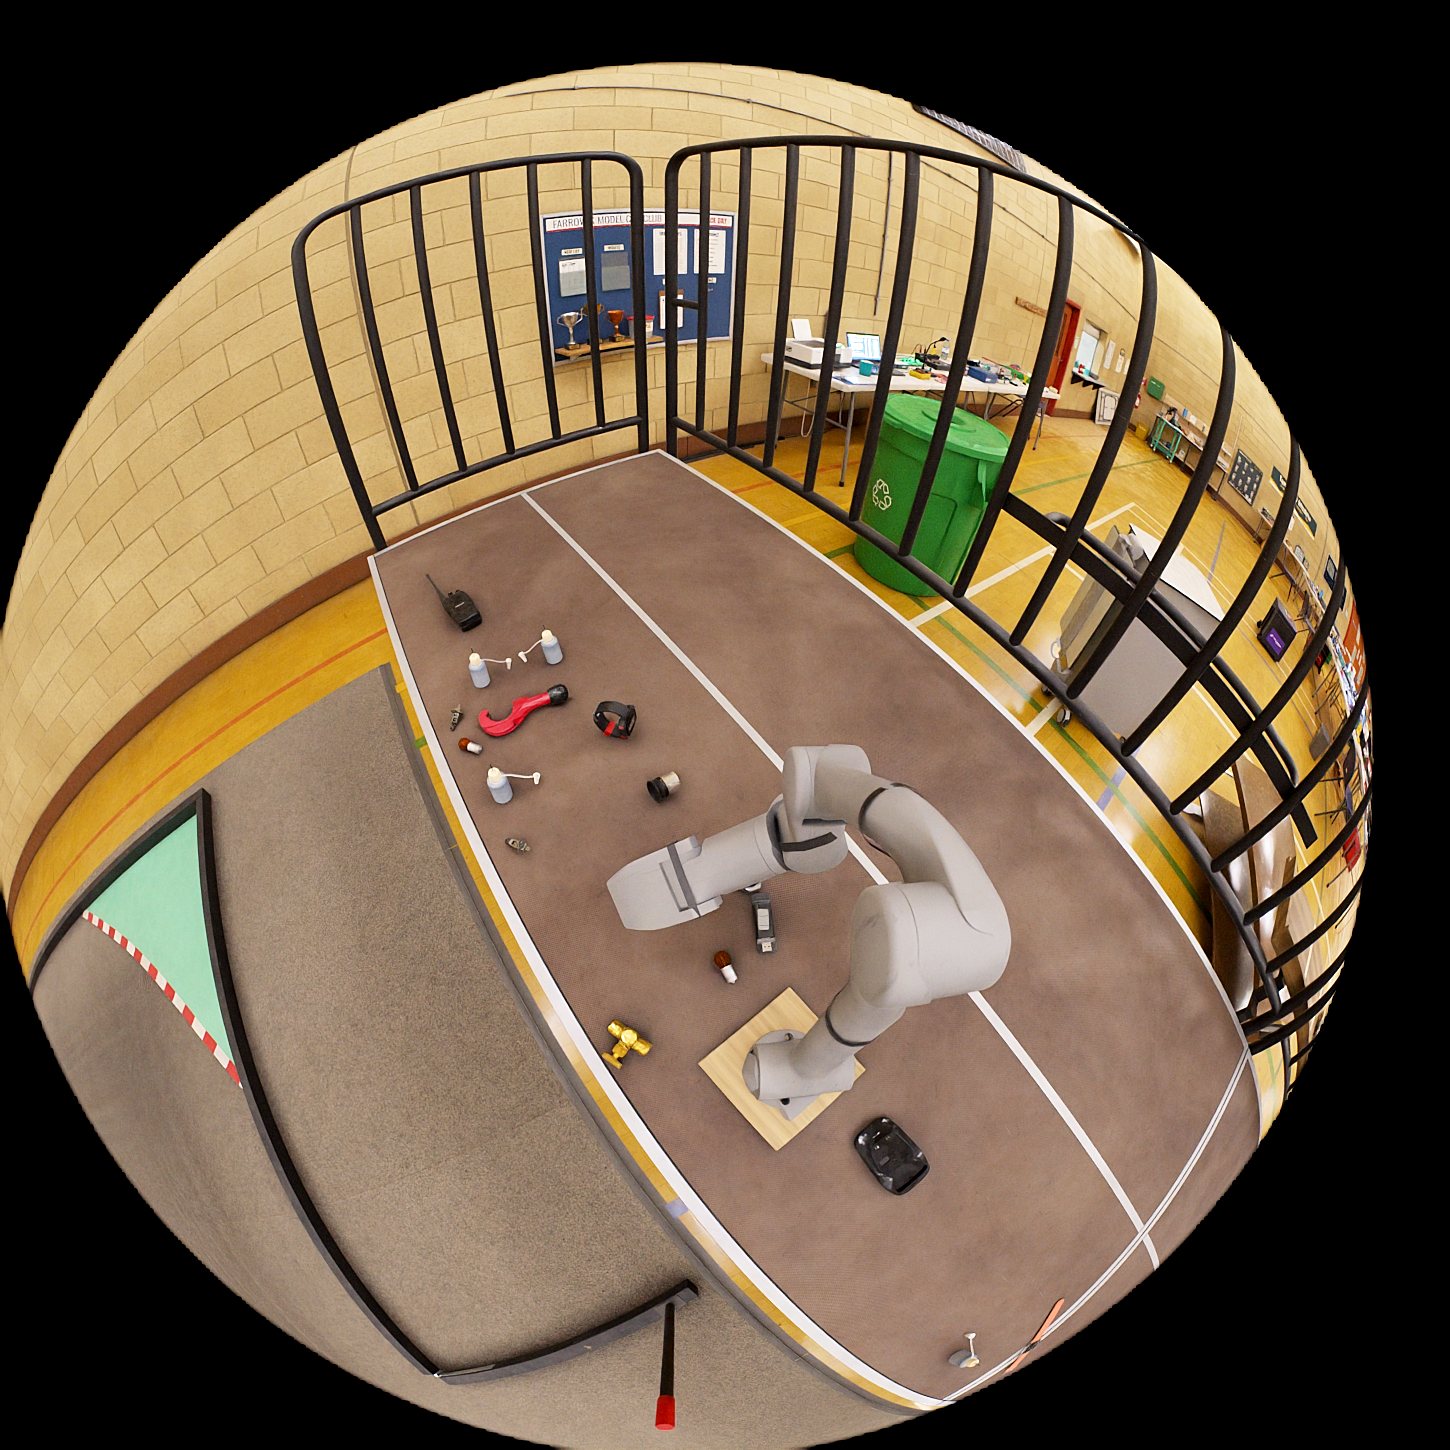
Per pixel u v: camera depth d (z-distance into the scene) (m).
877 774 0.851
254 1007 1.242
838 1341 0.350
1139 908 0.688
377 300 1.405
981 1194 0.467
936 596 2.379
